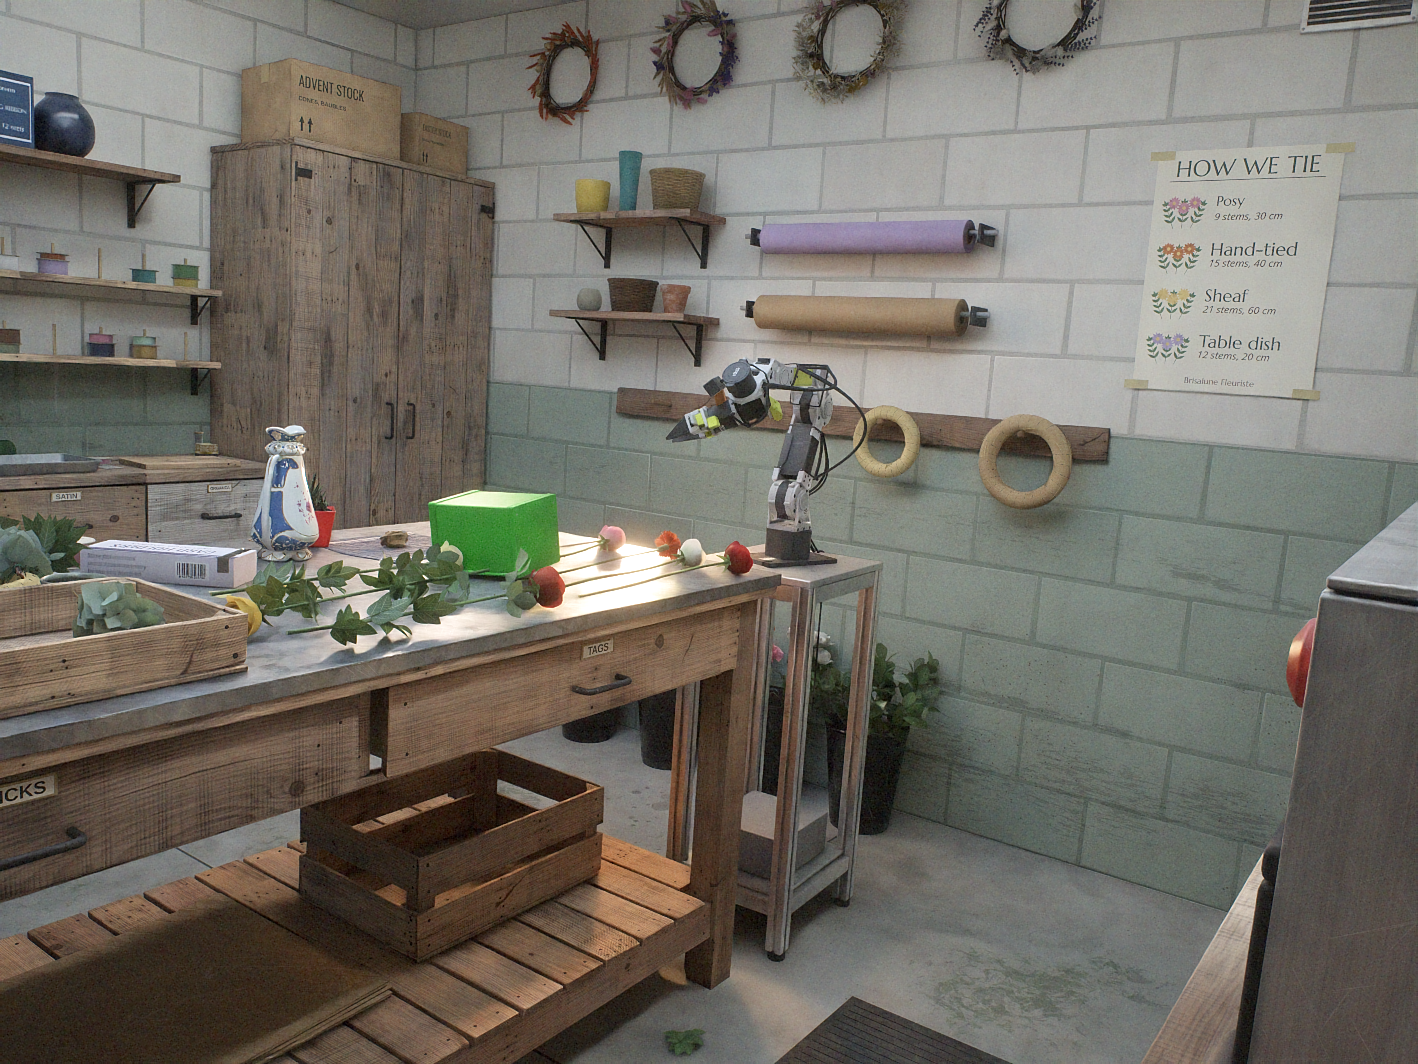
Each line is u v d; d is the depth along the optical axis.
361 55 4.212
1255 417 2.755
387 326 3.884
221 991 1.840
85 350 3.554
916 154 3.218
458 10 4.106
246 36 3.836
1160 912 2.869
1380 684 0.313
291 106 3.575
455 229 4.065
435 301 4.038
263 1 3.867
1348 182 2.593
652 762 3.659
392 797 2.359
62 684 1.210
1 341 3.242
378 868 2.044
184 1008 1.784
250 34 3.847
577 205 3.773
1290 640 2.749
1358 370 2.617
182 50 3.665
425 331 4.021
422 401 4.055
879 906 2.807
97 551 1.840
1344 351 2.628
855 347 3.387
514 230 4.177
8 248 3.331
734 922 2.679
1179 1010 0.759
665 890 2.347
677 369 3.786
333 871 2.132
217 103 3.787
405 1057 1.738
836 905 2.794
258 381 3.716
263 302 3.662
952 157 3.154
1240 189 2.724
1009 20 3.027
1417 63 2.495
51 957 1.941
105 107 3.498
